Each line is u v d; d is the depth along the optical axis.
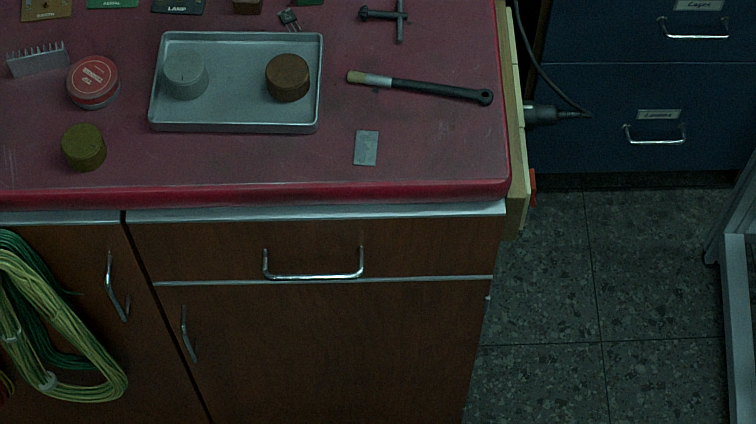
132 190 1.052
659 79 1.651
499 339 1.829
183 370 1.448
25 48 1.139
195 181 1.056
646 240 1.918
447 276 1.211
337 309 1.279
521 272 1.890
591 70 1.629
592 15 1.514
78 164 1.048
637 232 1.926
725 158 1.858
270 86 1.083
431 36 1.140
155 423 1.649
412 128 1.084
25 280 1.091
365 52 1.130
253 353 1.396
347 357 1.414
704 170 1.987
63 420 1.637
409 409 1.605
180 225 1.091
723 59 1.606
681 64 1.617
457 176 1.056
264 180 1.056
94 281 1.202
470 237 1.126
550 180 1.980
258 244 1.130
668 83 1.660
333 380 1.489
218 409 1.591
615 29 1.542
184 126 1.074
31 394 1.533
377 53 1.130
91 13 1.161
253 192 1.054
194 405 1.575
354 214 1.082
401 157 1.067
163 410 1.594
